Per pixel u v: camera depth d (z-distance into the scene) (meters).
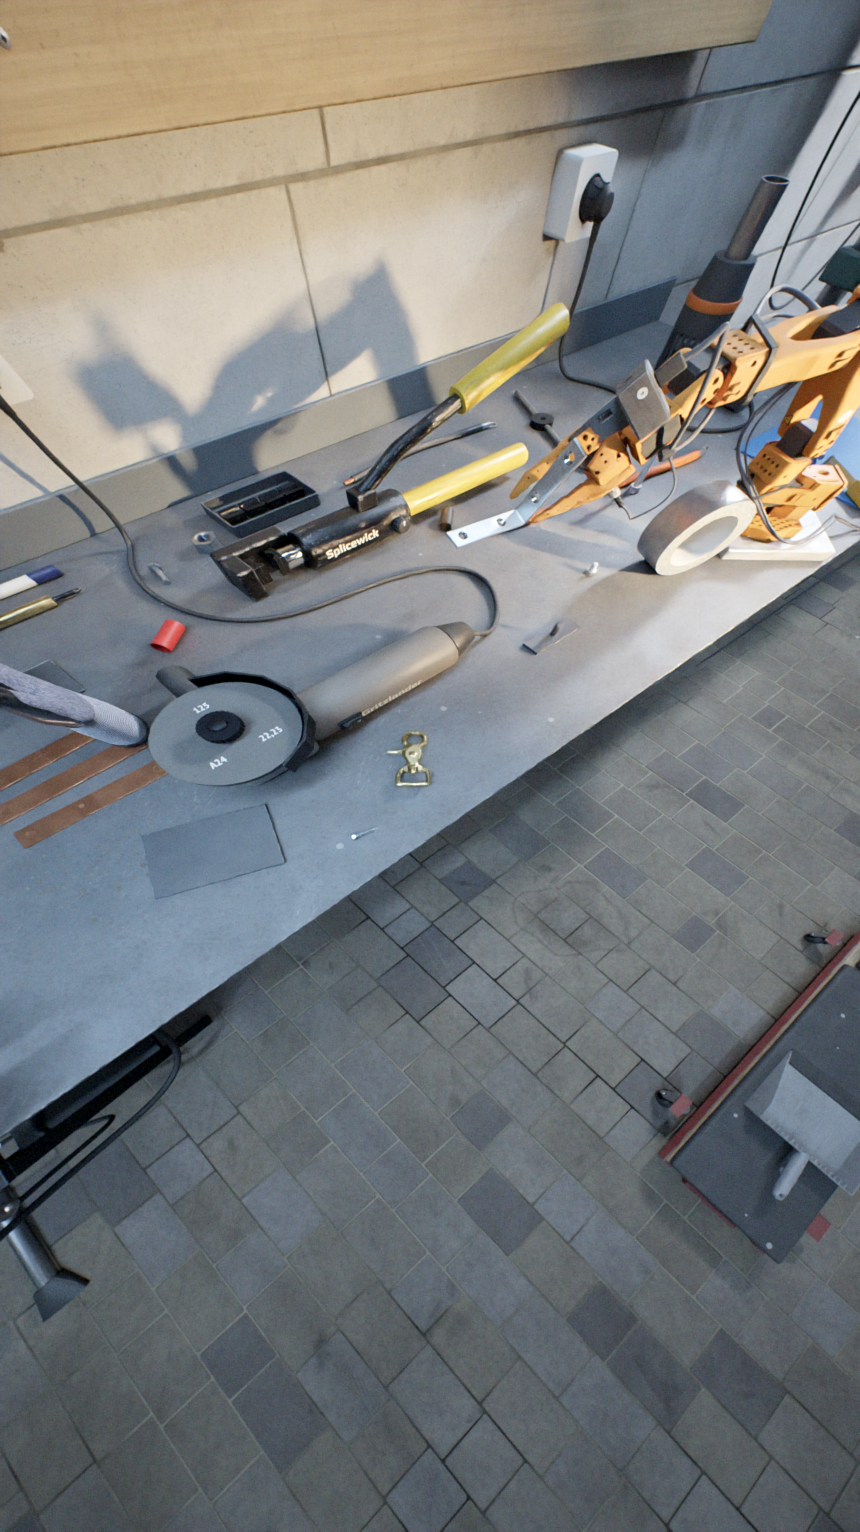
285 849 0.375
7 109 0.262
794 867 1.245
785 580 0.525
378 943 1.126
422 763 0.412
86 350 0.388
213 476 0.536
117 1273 0.868
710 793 1.328
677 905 1.191
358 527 0.474
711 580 0.520
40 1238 0.885
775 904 1.202
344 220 0.416
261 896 0.359
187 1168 0.936
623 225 0.588
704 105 0.521
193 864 0.362
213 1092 0.990
